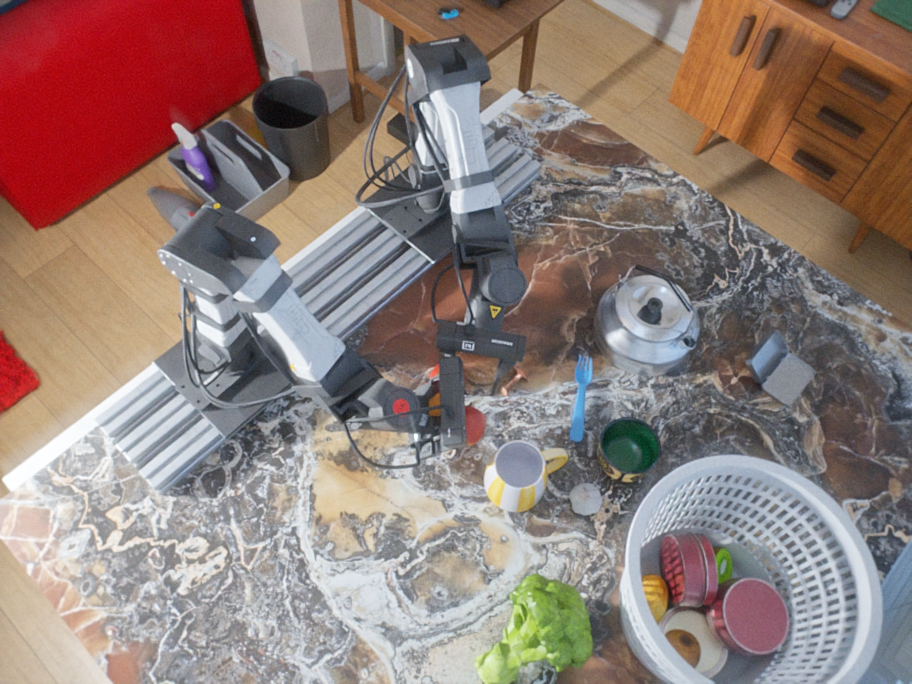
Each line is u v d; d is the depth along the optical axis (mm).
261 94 2513
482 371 1349
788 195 2667
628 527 1217
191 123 2646
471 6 2189
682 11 2888
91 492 1229
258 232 923
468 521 1217
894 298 2464
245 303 945
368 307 1363
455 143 1074
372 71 2839
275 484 1241
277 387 1276
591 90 2903
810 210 2636
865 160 2227
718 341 1388
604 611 1154
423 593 1162
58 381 2265
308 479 1246
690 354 1374
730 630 1043
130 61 2312
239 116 2804
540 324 1399
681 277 1456
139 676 1098
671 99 2582
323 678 1101
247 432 1285
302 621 1139
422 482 1248
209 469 1252
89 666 1886
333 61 2657
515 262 1116
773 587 1075
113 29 2204
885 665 1202
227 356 1173
